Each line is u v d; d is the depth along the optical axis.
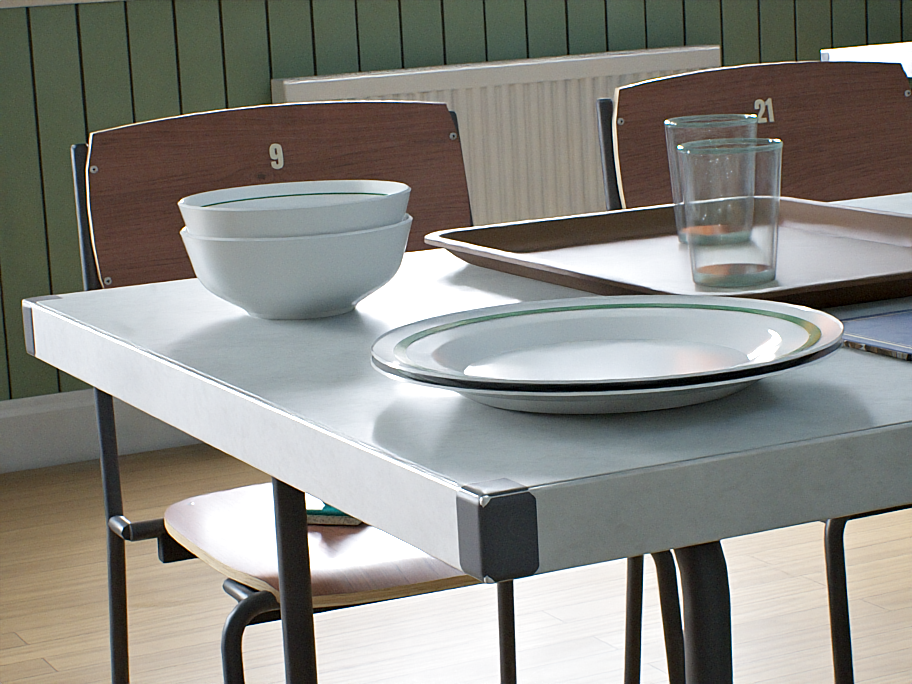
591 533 1.064
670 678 2.149
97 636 3.367
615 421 1.176
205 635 3.343
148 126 2.301
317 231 1.500
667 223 1.862
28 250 4.440
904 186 2.667
